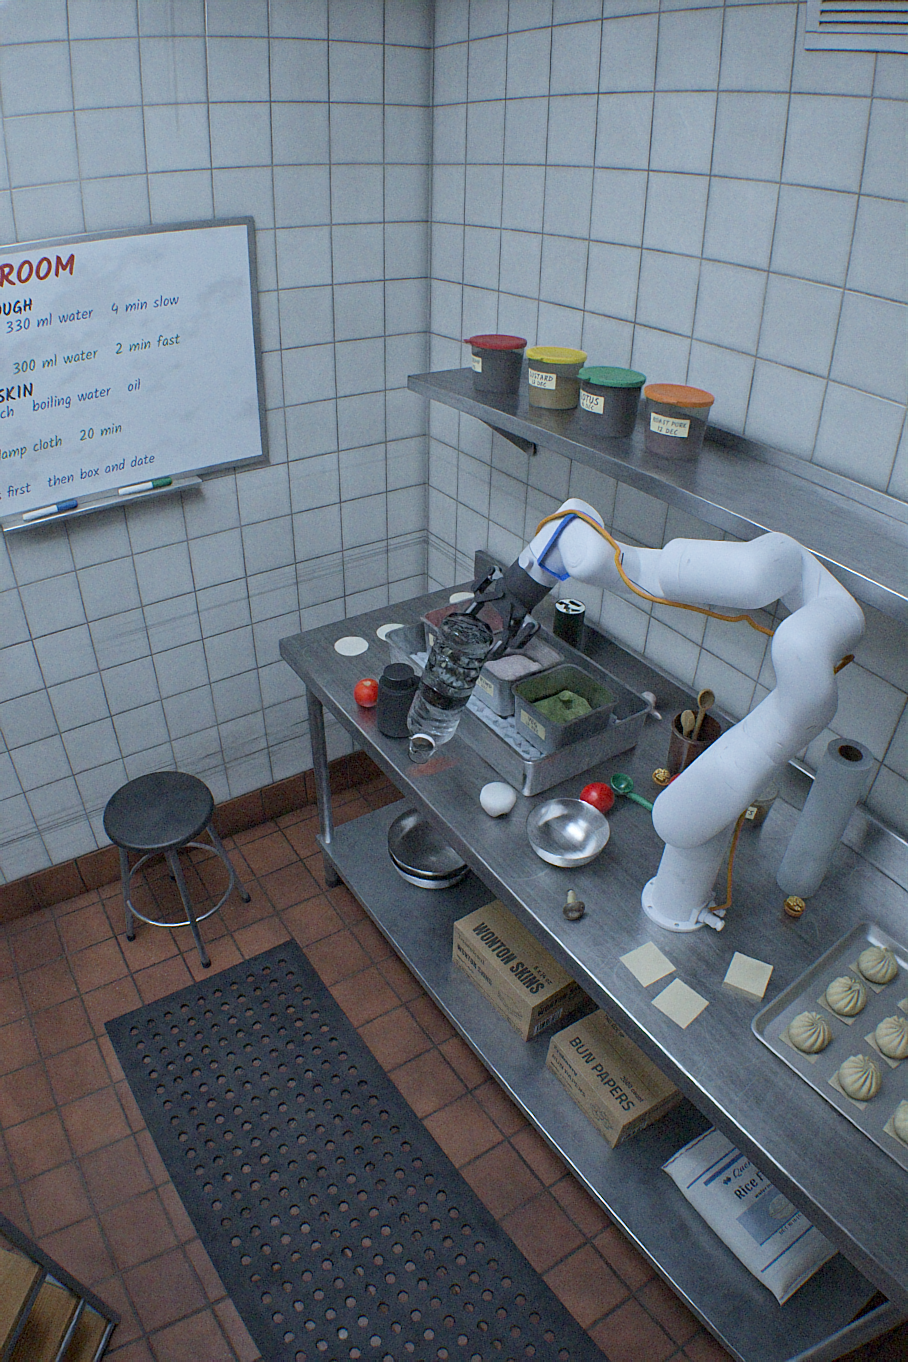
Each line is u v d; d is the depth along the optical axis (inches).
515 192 65.51
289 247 71.13
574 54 54.09
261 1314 55.09
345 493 88.66
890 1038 40.43
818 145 41.53
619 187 55.91
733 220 48.87
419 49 66.91
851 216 41.72
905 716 49.83
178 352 69.80
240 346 72.88
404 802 98.26
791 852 50.97
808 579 39.63
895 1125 36.65
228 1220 62.31
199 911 92.62
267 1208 63.20
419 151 72.79
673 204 52.45
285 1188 65.18
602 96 53.66
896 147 37.52
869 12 34.82
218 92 59.93
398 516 94.27
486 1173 67.13
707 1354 52.13
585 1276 58.69
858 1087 38.24
